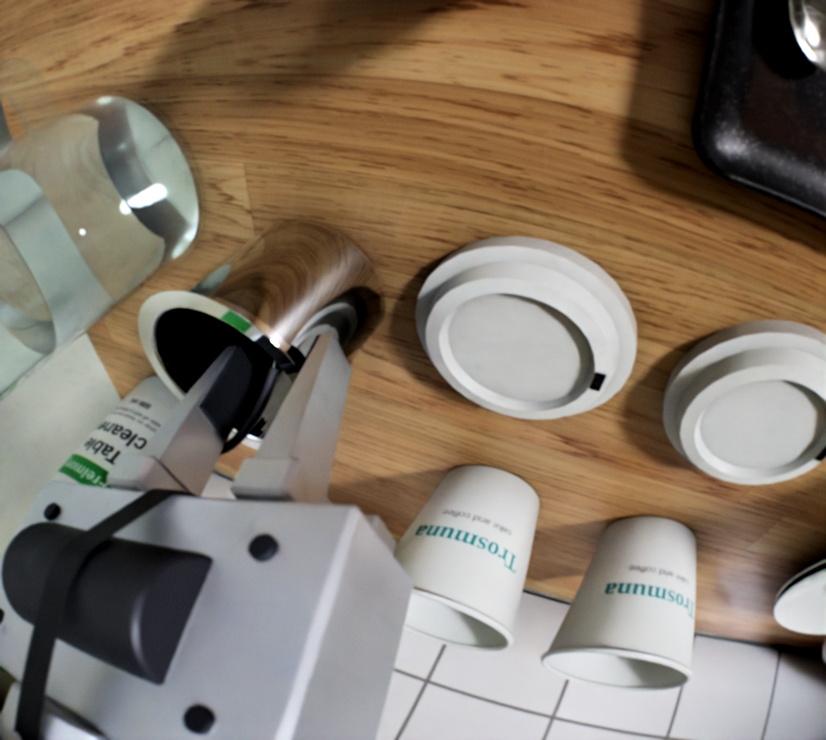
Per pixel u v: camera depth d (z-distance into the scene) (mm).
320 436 144
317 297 183
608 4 105
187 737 64
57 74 193
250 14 145
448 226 184
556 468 256
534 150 149
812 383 139
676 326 171
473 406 248
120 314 330
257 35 151
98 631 74
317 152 181
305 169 189
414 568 227
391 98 155
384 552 105
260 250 189
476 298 185
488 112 146
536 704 307
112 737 65
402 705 311
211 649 78
